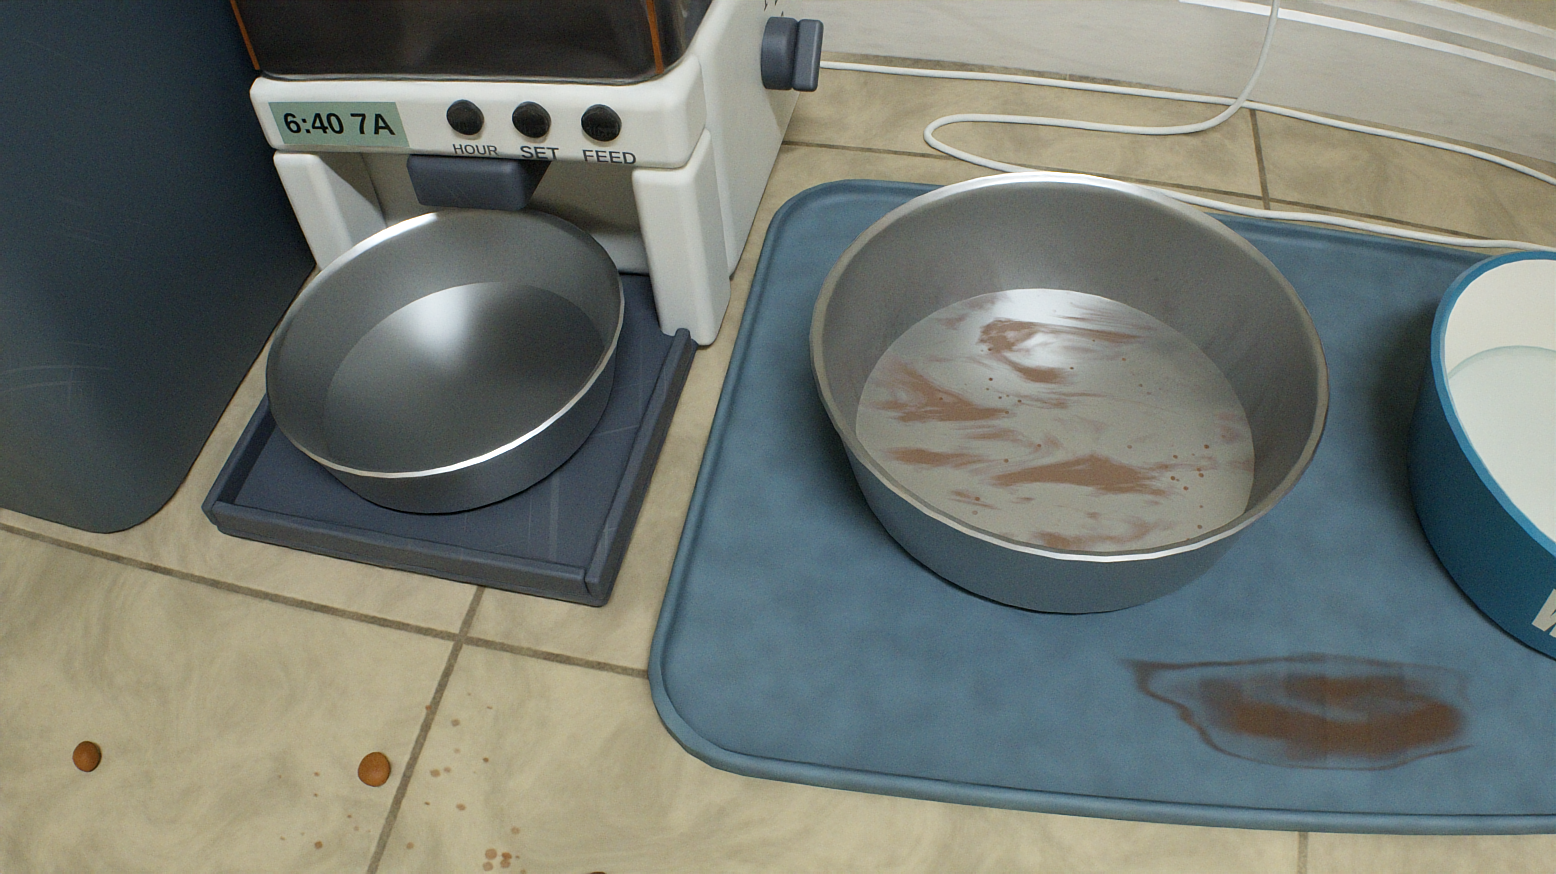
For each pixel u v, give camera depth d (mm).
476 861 363
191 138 435
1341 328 484
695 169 429
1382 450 440
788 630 409
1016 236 480
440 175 441
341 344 483
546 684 405
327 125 434
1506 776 346
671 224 441
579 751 388
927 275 478
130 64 385
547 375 471
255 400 501
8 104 324
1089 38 600
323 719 399
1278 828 346
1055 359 471
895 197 550
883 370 472
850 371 450
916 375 469
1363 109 585
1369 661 382
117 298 407
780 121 559
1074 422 449
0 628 428
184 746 392
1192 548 348
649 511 450
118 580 442
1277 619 397
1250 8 561
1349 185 553
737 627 411
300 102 426
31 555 452
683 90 402
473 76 412
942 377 468
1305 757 362
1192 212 447
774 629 409
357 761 388
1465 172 560
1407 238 526
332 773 385
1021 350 475
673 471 461
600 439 458
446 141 430
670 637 406
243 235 486
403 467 445
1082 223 473
